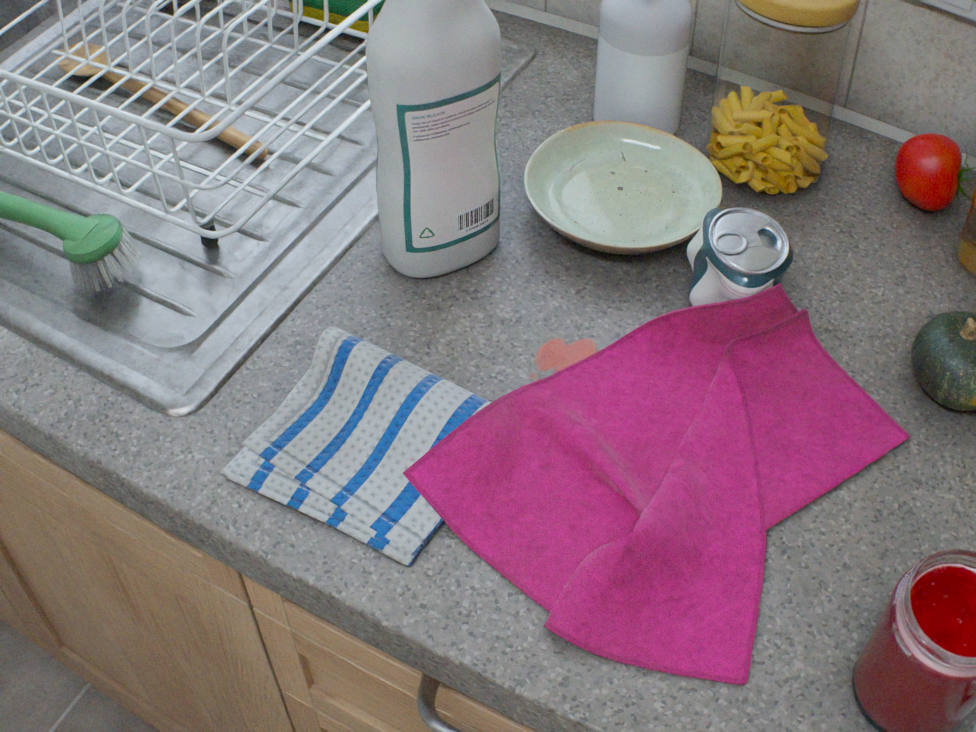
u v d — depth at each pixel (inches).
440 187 29.98
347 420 28.41
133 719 60.75
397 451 27.59
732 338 29.91
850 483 27.47
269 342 30.82
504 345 30.66
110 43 40.00
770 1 29.58
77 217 32.09
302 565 26.12
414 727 34.37
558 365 30.12
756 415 28.74
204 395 29.39
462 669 24.59
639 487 27.23
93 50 40.81
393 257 32.02
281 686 37.53
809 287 32.09
